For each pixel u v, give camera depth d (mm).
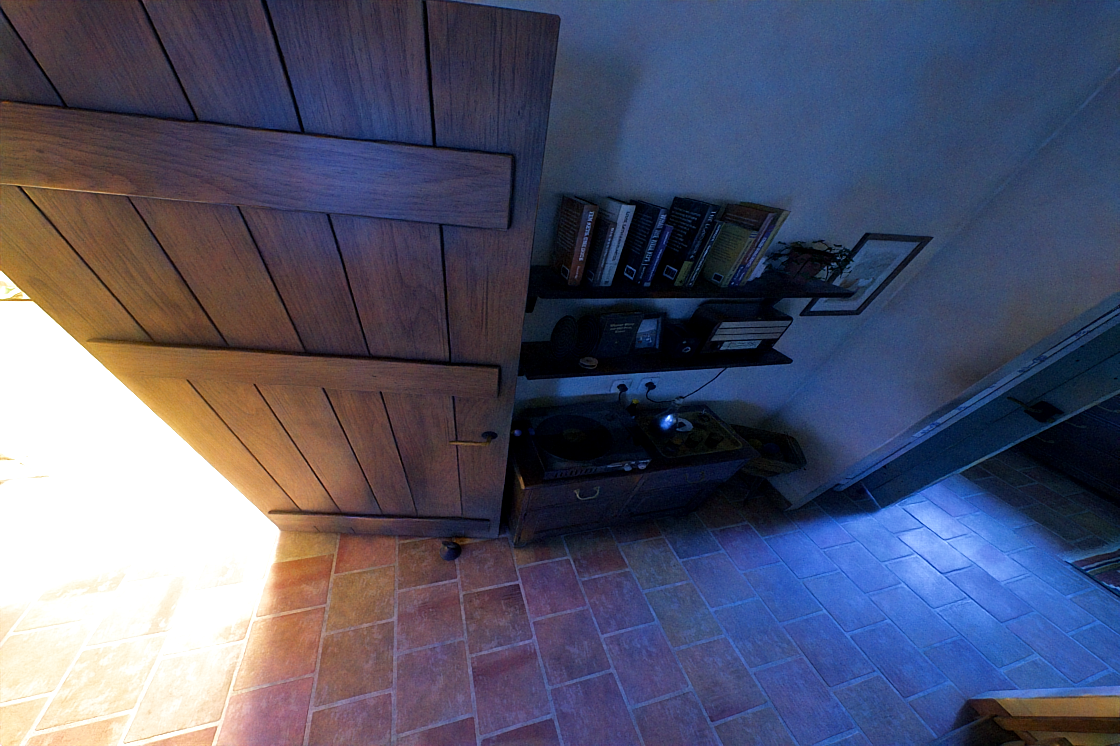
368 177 563
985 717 1322
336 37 459
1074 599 1808
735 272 976
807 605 1660
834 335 1614
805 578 1772
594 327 1072
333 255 678
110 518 1704
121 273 708
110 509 1741
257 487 1383
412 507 1513
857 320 1566
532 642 1438
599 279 894
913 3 757
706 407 1755
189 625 1381
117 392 2438
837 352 1714
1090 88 988
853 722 1320
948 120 968
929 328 1389
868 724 1318
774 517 2064
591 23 672
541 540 1812
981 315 1255
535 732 1219
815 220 1119
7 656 1258
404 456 1211
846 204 1100
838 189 1054
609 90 755
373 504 1493
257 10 442
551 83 493
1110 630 1693
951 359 1341
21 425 1911
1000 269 1201
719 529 1963
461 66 479
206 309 771
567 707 1281
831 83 838
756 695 1360
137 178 565
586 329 1112
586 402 1585
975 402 1636
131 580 1492
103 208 616
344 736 1169
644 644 1468
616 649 1444
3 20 449
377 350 856
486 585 1605
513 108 512
